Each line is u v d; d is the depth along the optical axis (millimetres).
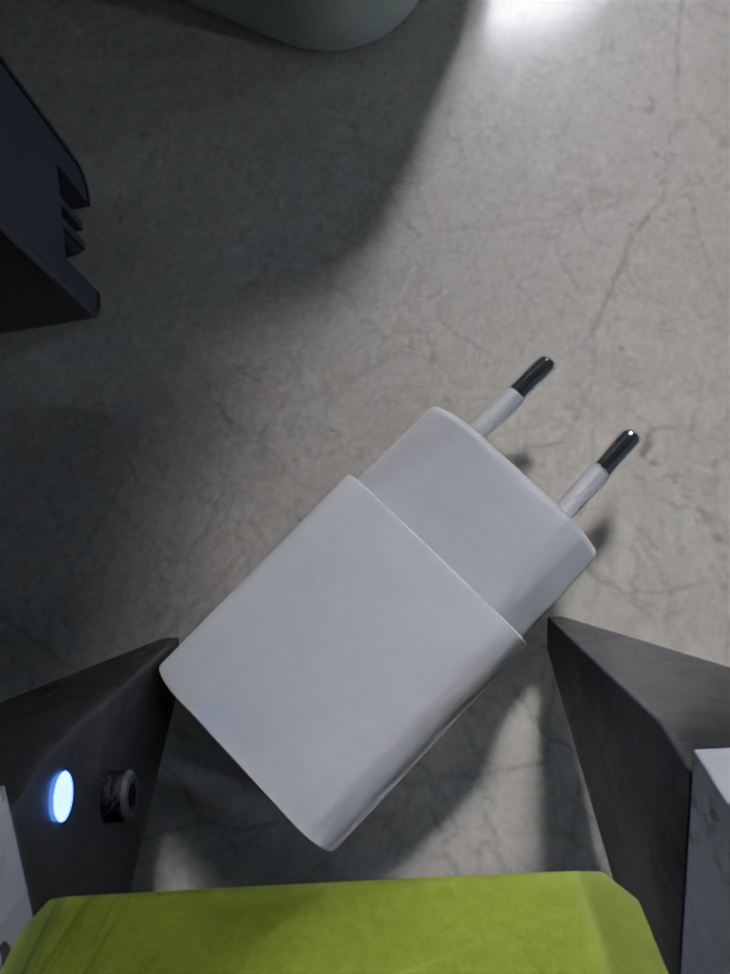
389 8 154
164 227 158
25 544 149
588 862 134
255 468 149
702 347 147
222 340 154
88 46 166
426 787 137
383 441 148
